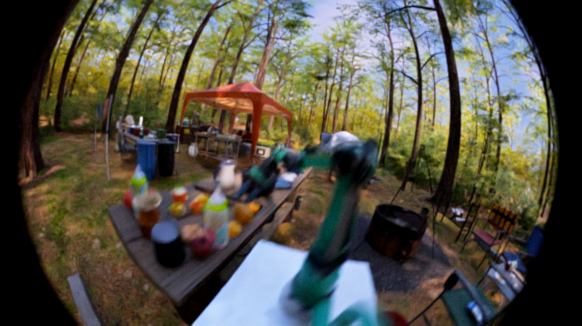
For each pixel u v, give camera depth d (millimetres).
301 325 226
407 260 1252
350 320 93
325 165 331
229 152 6681
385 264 1254
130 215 376
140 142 1822
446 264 975
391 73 11092
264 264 441
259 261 450
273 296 315
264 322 225
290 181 1341
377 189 4635
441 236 1668
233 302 266
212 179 1024
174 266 274
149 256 267
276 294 324
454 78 2801
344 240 234
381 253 1451
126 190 1523
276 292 331
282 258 486
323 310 218
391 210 2028
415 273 1011
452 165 3109
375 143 266
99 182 1277
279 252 517
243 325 204
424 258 1223
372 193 4097
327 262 204
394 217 2006
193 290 241
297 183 1339
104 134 3423
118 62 3034
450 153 3199
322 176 5318
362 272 428
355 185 188
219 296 272
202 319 184
